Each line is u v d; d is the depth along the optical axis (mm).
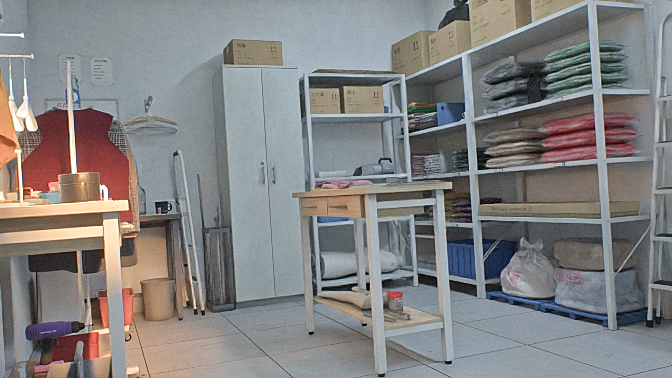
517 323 3463
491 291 4538
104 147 2954
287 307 4406
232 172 4430
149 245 4627
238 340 3474
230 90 4442
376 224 2626
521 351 2888
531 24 3624
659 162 3332
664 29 3286
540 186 4281
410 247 5478
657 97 3249
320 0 5217
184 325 3992
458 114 4826
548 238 4234
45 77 4389
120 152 2983
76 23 4478
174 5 4750
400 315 2764
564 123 3474
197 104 4795
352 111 4850
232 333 3665
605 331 3162
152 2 4688
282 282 4549
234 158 4439
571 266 3513
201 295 4293
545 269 3893
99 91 4524
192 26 4798
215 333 3694
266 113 4540
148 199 4634
